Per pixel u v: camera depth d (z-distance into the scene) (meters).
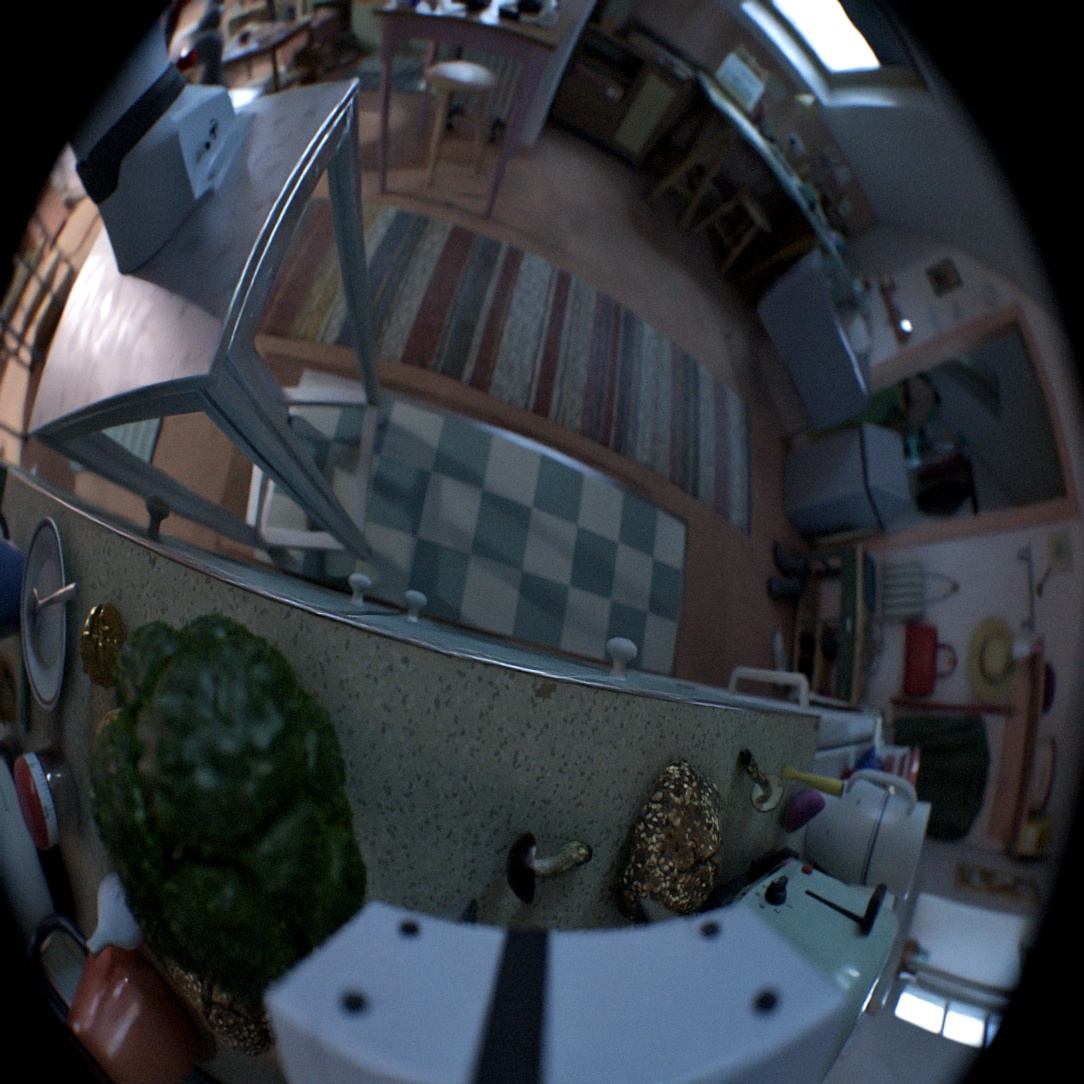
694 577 1.395
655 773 0.230
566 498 1.202
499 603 1.107
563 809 0.205
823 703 0.812
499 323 1.148
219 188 0.127
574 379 1.238
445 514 1.062
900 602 1.102
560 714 0.207
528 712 0.201
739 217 1.528
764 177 1.319
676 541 1.365
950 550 0.801
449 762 0.184
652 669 1.295
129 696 0.052
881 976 0.221
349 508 0.962
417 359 1.044
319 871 0.092
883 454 1.052
